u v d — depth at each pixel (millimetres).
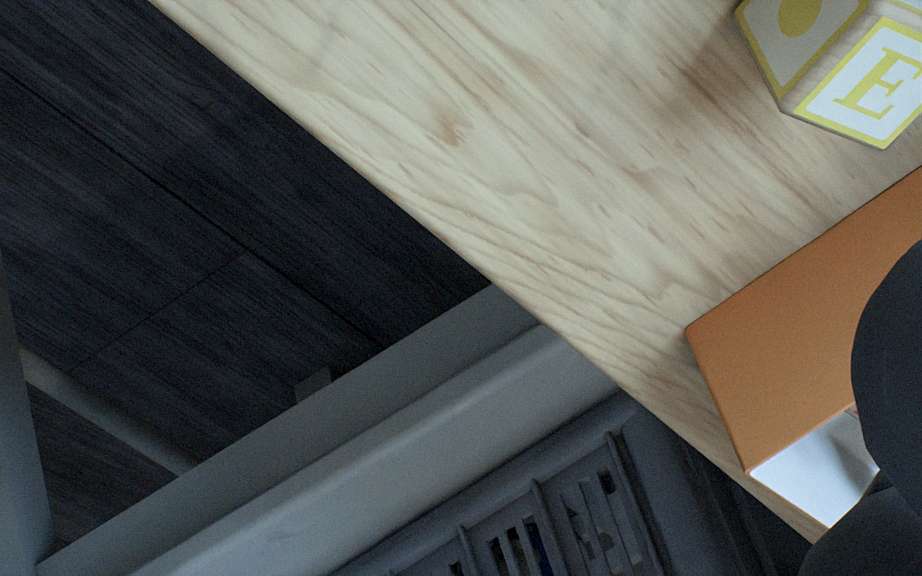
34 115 1448
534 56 476
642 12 474
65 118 1458
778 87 461
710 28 484
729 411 543
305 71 462
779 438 530
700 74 494
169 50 1436
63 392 1344
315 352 1709
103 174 1505
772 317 547
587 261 533
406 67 468
